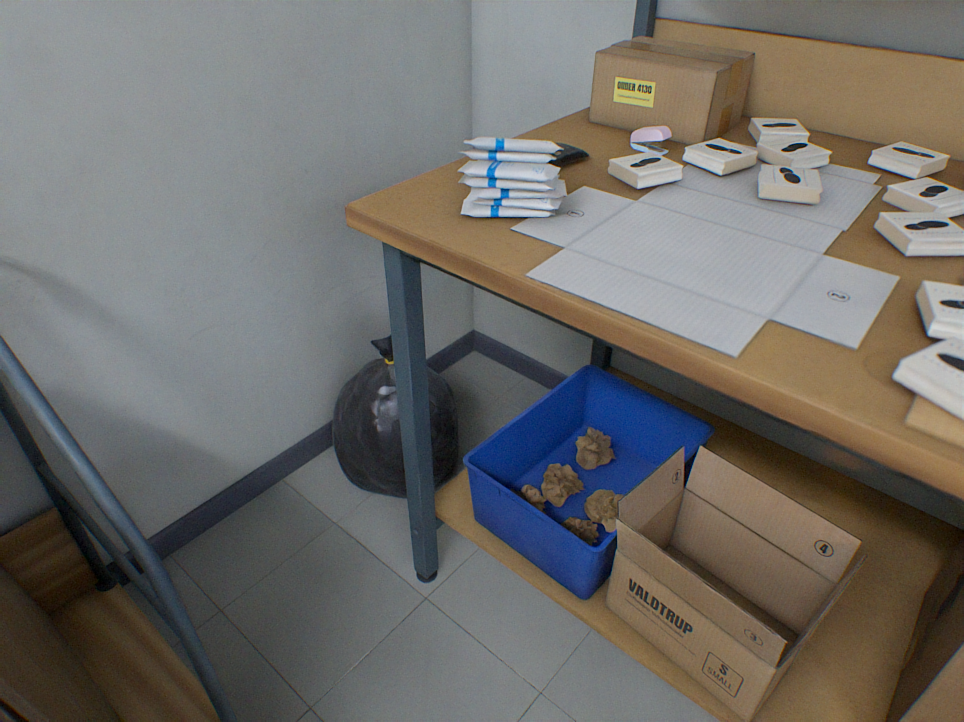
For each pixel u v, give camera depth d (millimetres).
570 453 1473
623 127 1162
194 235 1251
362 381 1526
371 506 1616
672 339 655
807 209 890
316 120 1353
